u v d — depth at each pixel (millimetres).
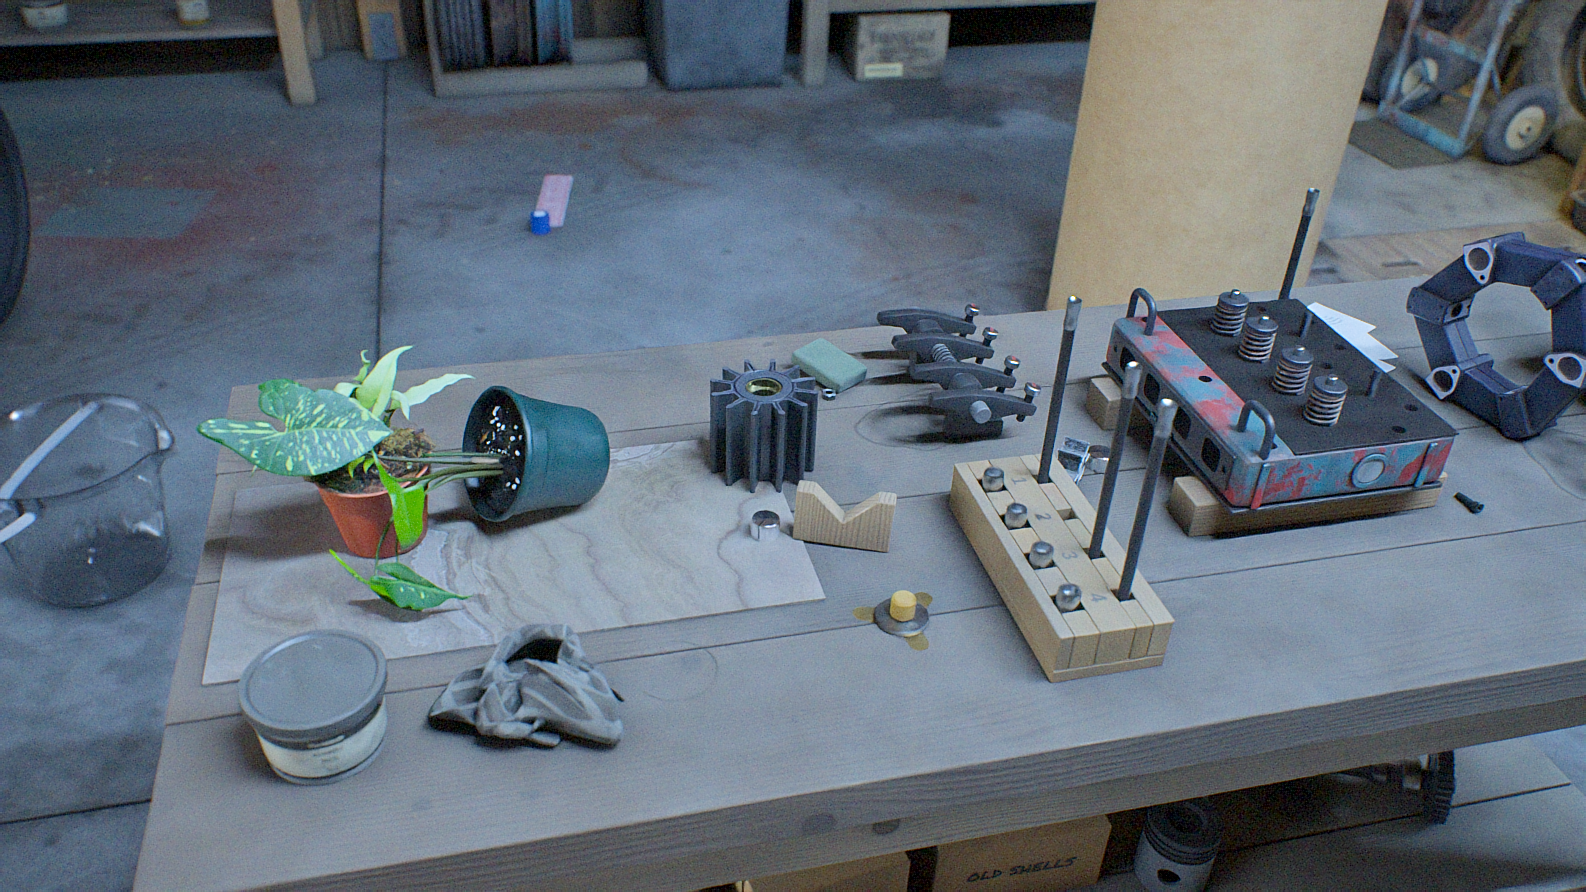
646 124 4077
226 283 3102
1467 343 1268
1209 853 1343
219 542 1038
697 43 4259
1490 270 1199
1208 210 2597
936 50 4477
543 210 3389
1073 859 1355
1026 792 901
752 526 1054
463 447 1068
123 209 3431
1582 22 4079
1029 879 1358
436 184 3633
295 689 824
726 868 931
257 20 4120
